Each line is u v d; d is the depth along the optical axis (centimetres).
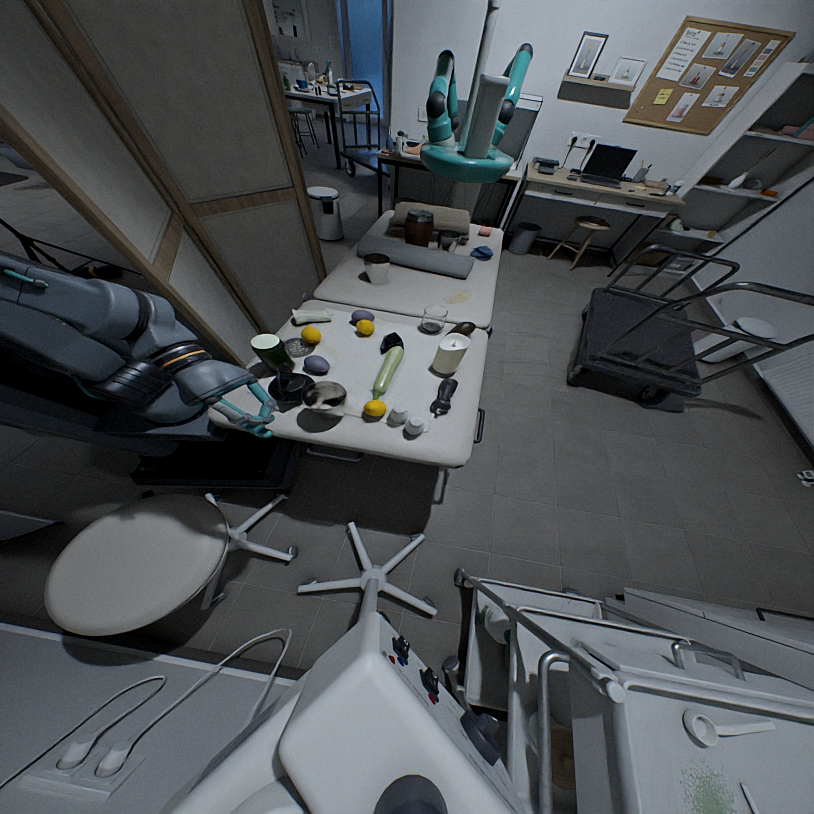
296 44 479.6
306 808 19.4
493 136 155.7
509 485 131.1
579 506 128.3
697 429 163.3
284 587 99.7
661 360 156.3
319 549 107.9
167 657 81.6
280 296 128.4
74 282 28.8
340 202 314.7
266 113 78.8
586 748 38.8
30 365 58.2
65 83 50.2
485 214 275.0
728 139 187.9
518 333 201.8
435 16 172.2
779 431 168.5
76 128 49.9
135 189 63.1
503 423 152.4
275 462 105.5
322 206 227.9
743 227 228.1
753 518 133.0
